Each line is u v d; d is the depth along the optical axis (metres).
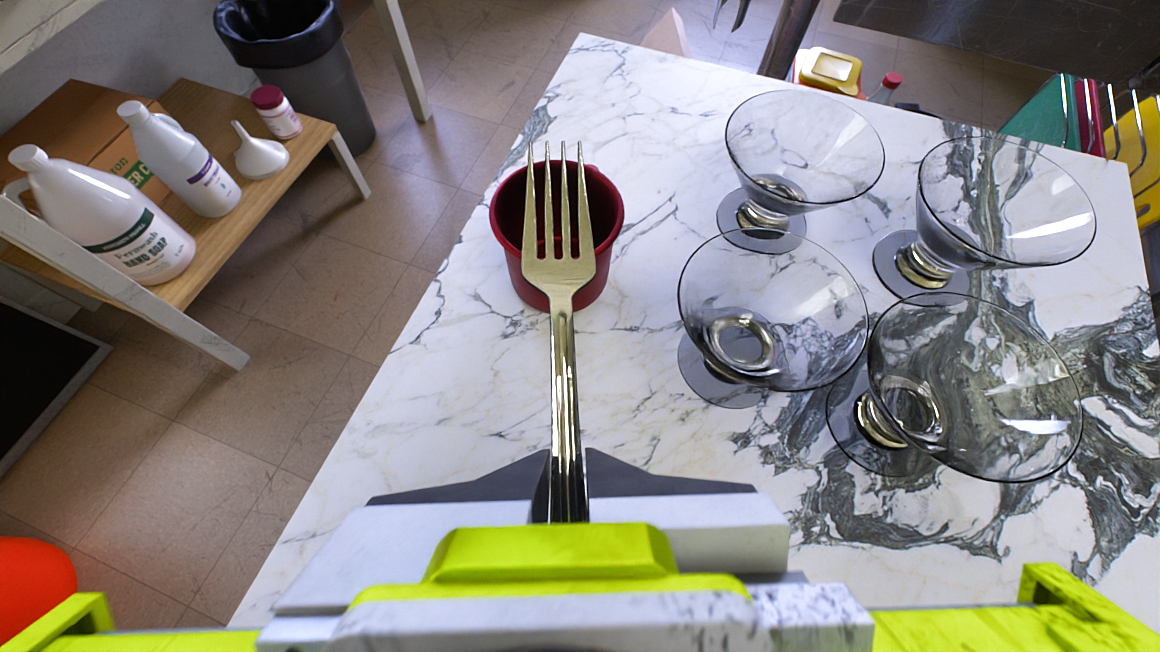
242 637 0.082
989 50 0.662
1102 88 1.711
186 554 1.033
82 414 1.166
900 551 0.300
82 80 1.148
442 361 0.353
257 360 1.231
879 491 0.315
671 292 0.381
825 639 0.069
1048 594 0.088
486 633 0.055
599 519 0.092
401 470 0.319
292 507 1.077
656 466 0.321
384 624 0.057
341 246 1.388
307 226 1.418
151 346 1.246
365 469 0.319
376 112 1.630
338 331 1.269
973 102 1.674
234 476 1.105
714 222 0.411
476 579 0.063
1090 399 0.344
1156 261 1.111
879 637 0.077
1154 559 0.299
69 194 0.840
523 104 1.653
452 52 1.771
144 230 0.941
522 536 0.069
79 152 0.976
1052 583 0.085
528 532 0.070
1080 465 0.324
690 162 0.442
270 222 1.424
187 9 1.306
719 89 0.485
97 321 1.276
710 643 0.056
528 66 1.740
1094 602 0.080
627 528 0.070
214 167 1.054
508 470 0.131
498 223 0.314
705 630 0.055
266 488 1.094
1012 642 0.075
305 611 0.074
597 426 0.333
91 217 0.868
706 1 1.921
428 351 0.357
